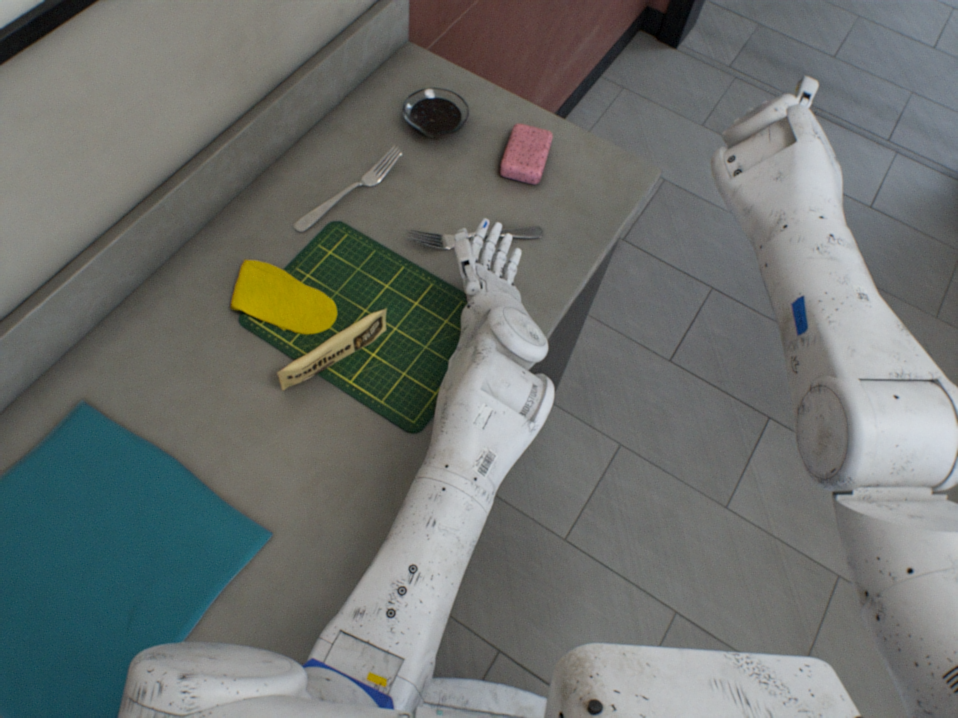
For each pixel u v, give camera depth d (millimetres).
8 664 769
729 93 2638
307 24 1061
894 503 532
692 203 2372
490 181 1144
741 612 1757
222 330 984
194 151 995
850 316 571
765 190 675
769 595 1781
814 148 662
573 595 1749
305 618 816
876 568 489
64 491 862
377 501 886
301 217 1085
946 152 2569
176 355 962
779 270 634
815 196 648
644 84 2629
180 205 993
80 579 816
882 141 2574
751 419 2009
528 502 1852
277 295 1008
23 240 827
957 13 2964
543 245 1091
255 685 368
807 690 300
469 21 1505
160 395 933
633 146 2477
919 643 448
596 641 1702
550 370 1504
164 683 360
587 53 2350
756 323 2163
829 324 572
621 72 2651
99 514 852
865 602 496
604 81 2622
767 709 289
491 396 732
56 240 868
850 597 1793
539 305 1039
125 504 860
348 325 999
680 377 2057
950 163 2544
